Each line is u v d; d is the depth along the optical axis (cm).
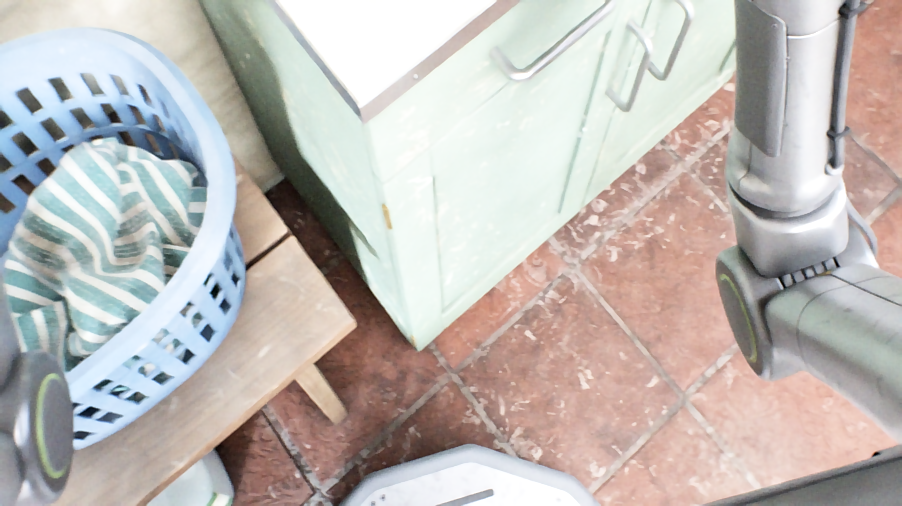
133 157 90.7
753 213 57.1
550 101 90.9
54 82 98.4
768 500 14.2
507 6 61.3
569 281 145.2
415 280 101.0
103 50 81.9
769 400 138.5
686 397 138.8
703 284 145.0
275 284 97.7
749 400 138.4
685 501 133.2
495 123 81.7
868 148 153.8
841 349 46.6
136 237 86.7
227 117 126.7
